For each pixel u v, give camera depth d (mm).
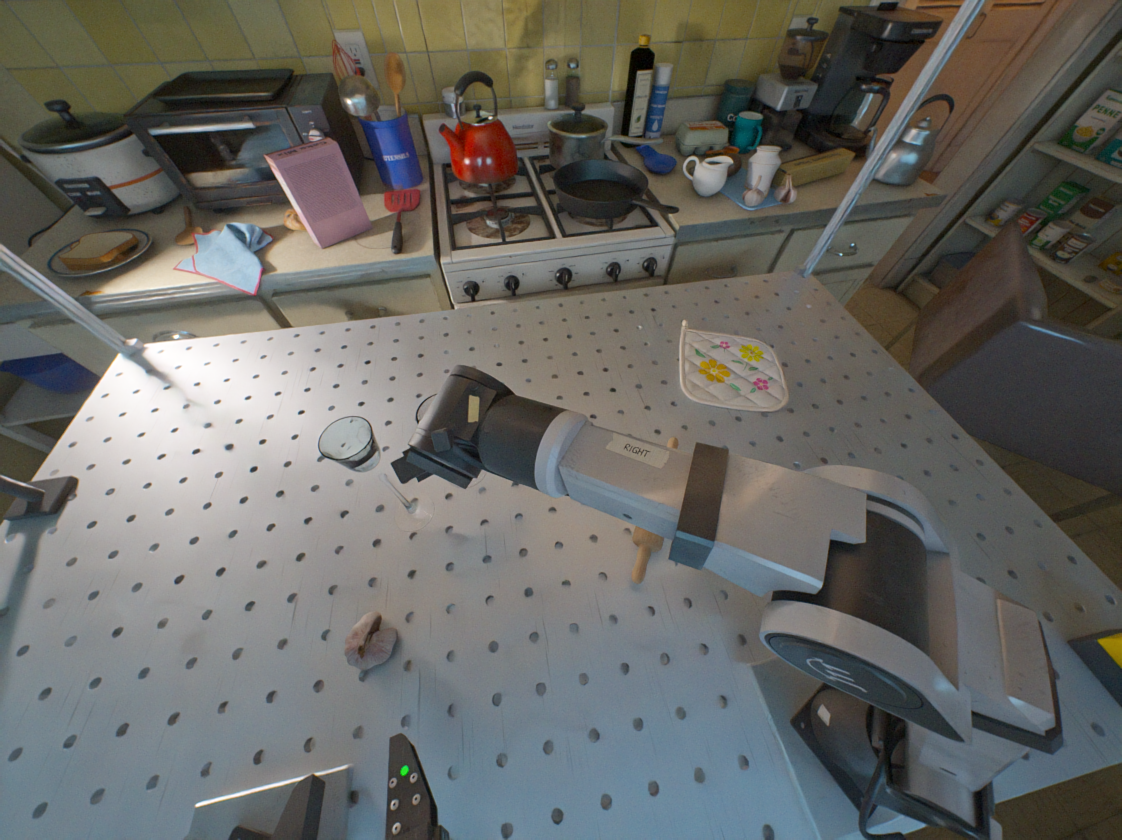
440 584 492
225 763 389
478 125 978
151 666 437
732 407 662
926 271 2173
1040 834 958
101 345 874
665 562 512
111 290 774
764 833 372
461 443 248
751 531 169
